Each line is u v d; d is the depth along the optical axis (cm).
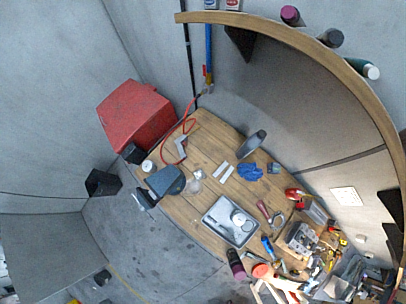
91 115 85.0
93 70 57.1
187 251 111.2
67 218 86.4
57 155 62.2
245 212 48.3
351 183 20.4
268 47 19.6
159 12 23.1
